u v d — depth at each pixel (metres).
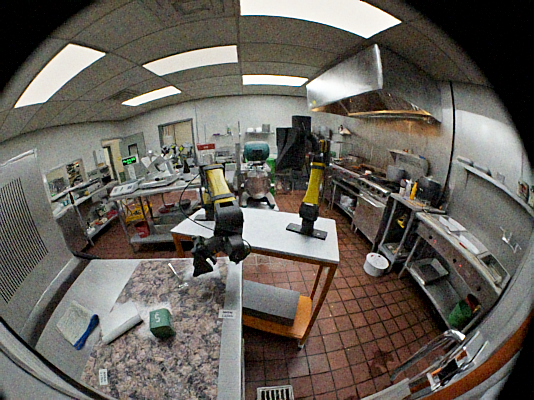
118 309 0.474
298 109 3.575
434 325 0.985
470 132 0.470
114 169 5.209
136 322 0.429
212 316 0.479
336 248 0.696
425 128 1.138
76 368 0.260
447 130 0.800
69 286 0.571
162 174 1.839
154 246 2.397
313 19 0.492
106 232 2.925
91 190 2.385
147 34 0.533
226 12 0.476
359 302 1.437
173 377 0.318
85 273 0.625
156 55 0.972
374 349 1.017
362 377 0.854
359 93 1.146
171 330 0.407
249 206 2.008
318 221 0.908
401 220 1.551
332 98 1.694
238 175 2.270
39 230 0.398
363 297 1.478
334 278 1.738
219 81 2.311
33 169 0.307
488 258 0.541
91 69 0.636
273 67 1.748
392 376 0.243
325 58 1.226
